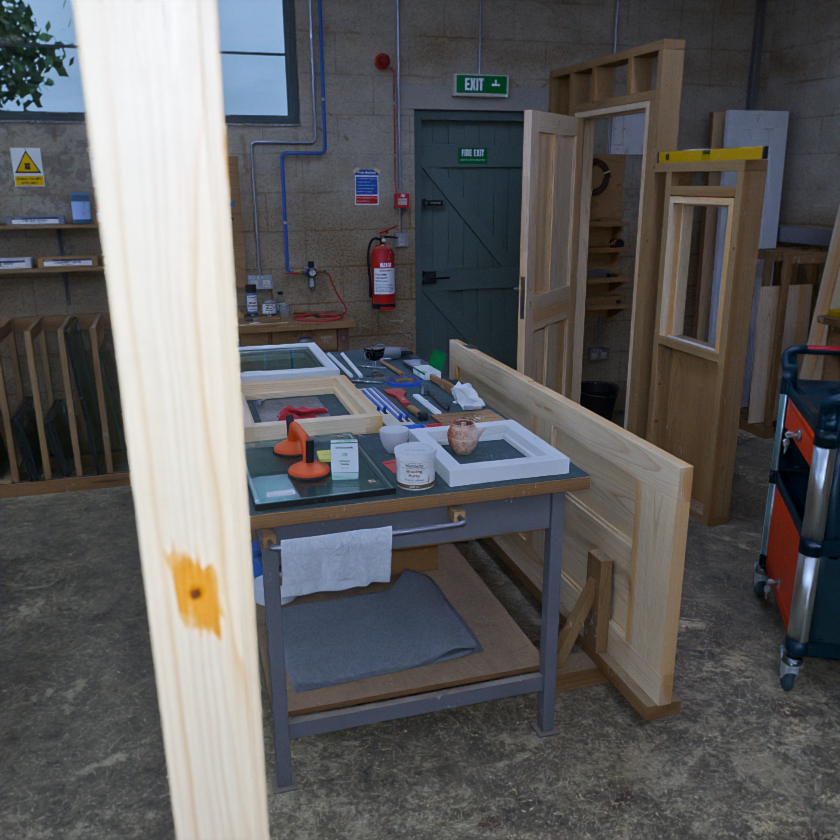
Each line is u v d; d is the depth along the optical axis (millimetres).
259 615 2792
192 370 469
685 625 3117
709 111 5591
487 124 5284
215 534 513
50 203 4577
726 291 3720
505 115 5225
